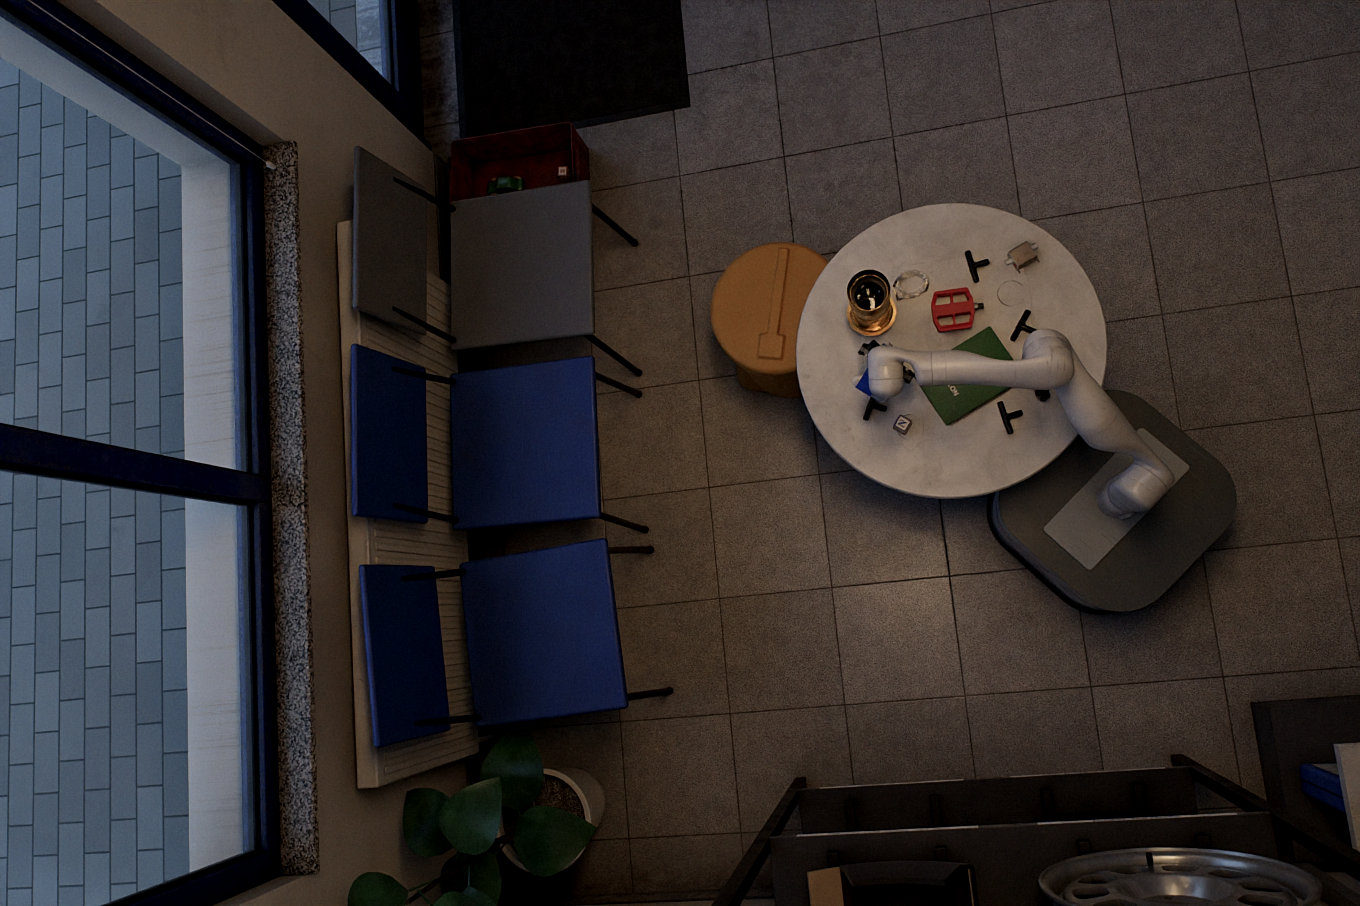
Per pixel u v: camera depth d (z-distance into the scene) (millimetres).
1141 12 2827
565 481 2507
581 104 3154
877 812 2502
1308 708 2385
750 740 2788
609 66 3151
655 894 2757
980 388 2260
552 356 3066
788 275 2528
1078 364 1934
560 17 3211
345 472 2428
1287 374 2622
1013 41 2894
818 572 2810
